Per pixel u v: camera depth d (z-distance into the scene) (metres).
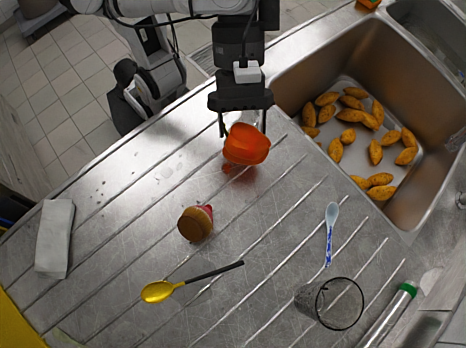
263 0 0.385
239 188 0.585
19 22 1.794
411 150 0.983
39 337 0.442
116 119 1.464
